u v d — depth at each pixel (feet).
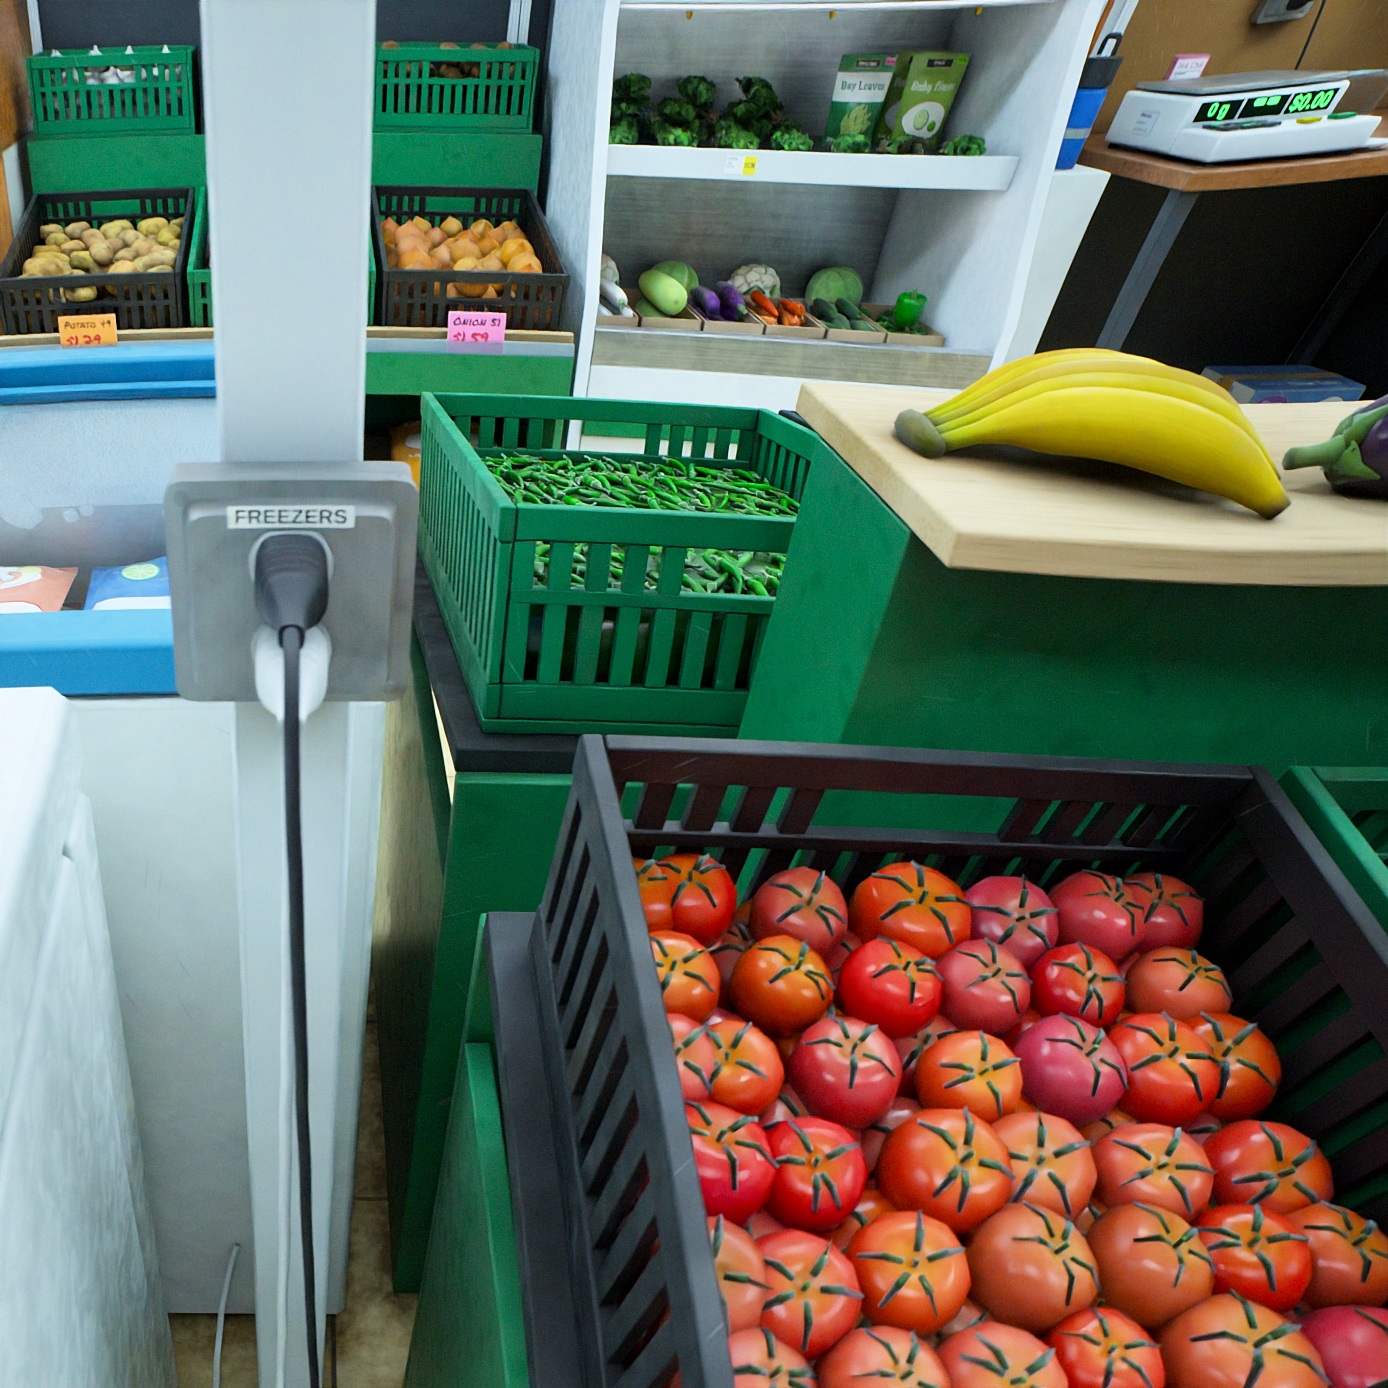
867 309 8.810
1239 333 9.603
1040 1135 1.638
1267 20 7.988
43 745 1.943
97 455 3.924
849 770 1.819
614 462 3.905
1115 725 2.017
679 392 7.956
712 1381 1.243
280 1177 2.000
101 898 2.407
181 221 8.333
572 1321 1.863
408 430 8.867
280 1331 2.381
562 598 2.600
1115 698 1.974
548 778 2.759
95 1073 2.346
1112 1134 1.675
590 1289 1.764
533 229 8.085
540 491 3.478
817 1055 1.739
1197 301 9.428
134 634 2.311
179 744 2.463
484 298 7.345
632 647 2.668
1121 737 2.035
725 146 7.450
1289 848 1.711
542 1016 2.157
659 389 7.950
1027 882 1.916
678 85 7.904
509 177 8.314
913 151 7.345
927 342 8.151
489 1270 2.279
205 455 3.921
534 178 8.309
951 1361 1.472
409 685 3.850
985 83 7.545
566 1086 1.963
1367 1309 1.463
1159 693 1.960
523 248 7.491
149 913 2.817
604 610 2.680
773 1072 1.711
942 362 7.640
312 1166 2.691
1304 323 9.542
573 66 7.471
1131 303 7.569
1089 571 1.655
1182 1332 1.493
